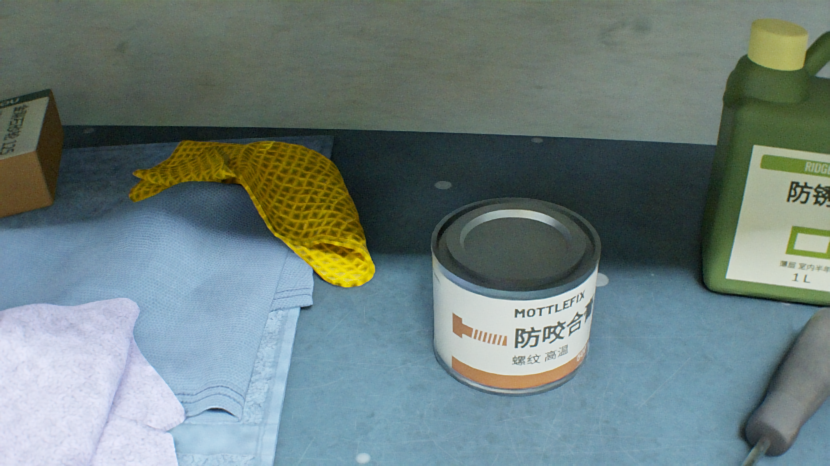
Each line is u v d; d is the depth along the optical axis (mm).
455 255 392
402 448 377
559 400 400
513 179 600
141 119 769
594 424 385
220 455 369
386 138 667
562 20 656
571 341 396
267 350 435
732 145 416
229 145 617
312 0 678
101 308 425
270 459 367
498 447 375
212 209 518
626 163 617
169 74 737
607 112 696
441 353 422
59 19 719
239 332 434
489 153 637
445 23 673
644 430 379
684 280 483
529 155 632
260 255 507
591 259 393
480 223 422
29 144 558
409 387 413
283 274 492
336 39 695
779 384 365
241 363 415
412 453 374
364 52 698
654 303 465
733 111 413
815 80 430
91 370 373
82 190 601
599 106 694
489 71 691
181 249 487
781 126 397
